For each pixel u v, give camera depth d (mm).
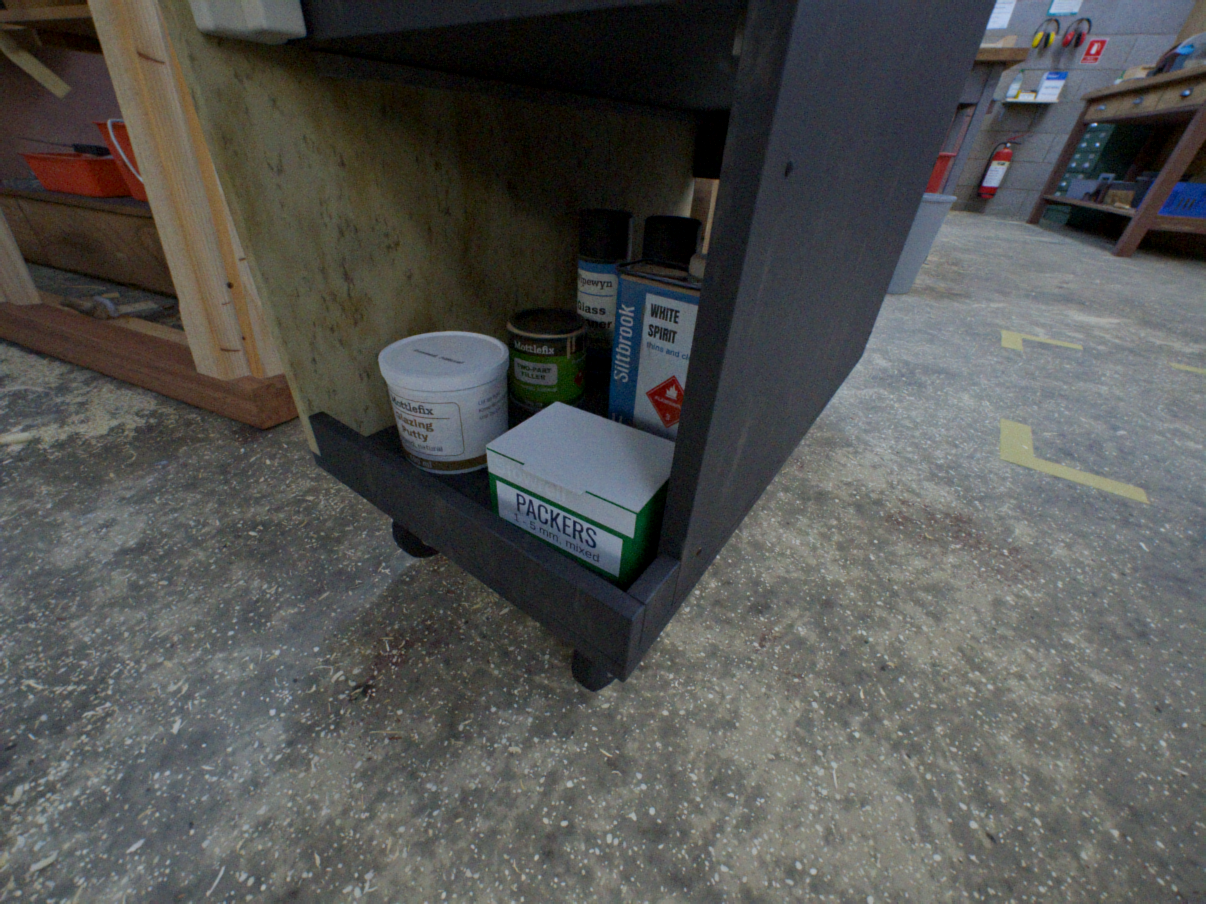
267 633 471
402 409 409
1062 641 506
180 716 402
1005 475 771
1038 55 4084
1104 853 351
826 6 175
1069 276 2187
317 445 445
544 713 418
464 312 531
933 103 447
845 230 338
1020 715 436
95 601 493
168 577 523
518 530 317
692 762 390
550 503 342
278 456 723
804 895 324
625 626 267
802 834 353
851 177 297
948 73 455
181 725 395
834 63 202
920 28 302
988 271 2203
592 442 363
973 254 2586
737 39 186
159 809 348
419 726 404
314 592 515
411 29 253
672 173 768
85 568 528
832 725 421
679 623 503
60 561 535
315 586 522
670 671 457
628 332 441
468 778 373
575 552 352
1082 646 502
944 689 454
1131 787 390
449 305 511
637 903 316
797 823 358
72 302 1070
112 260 1312
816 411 569
